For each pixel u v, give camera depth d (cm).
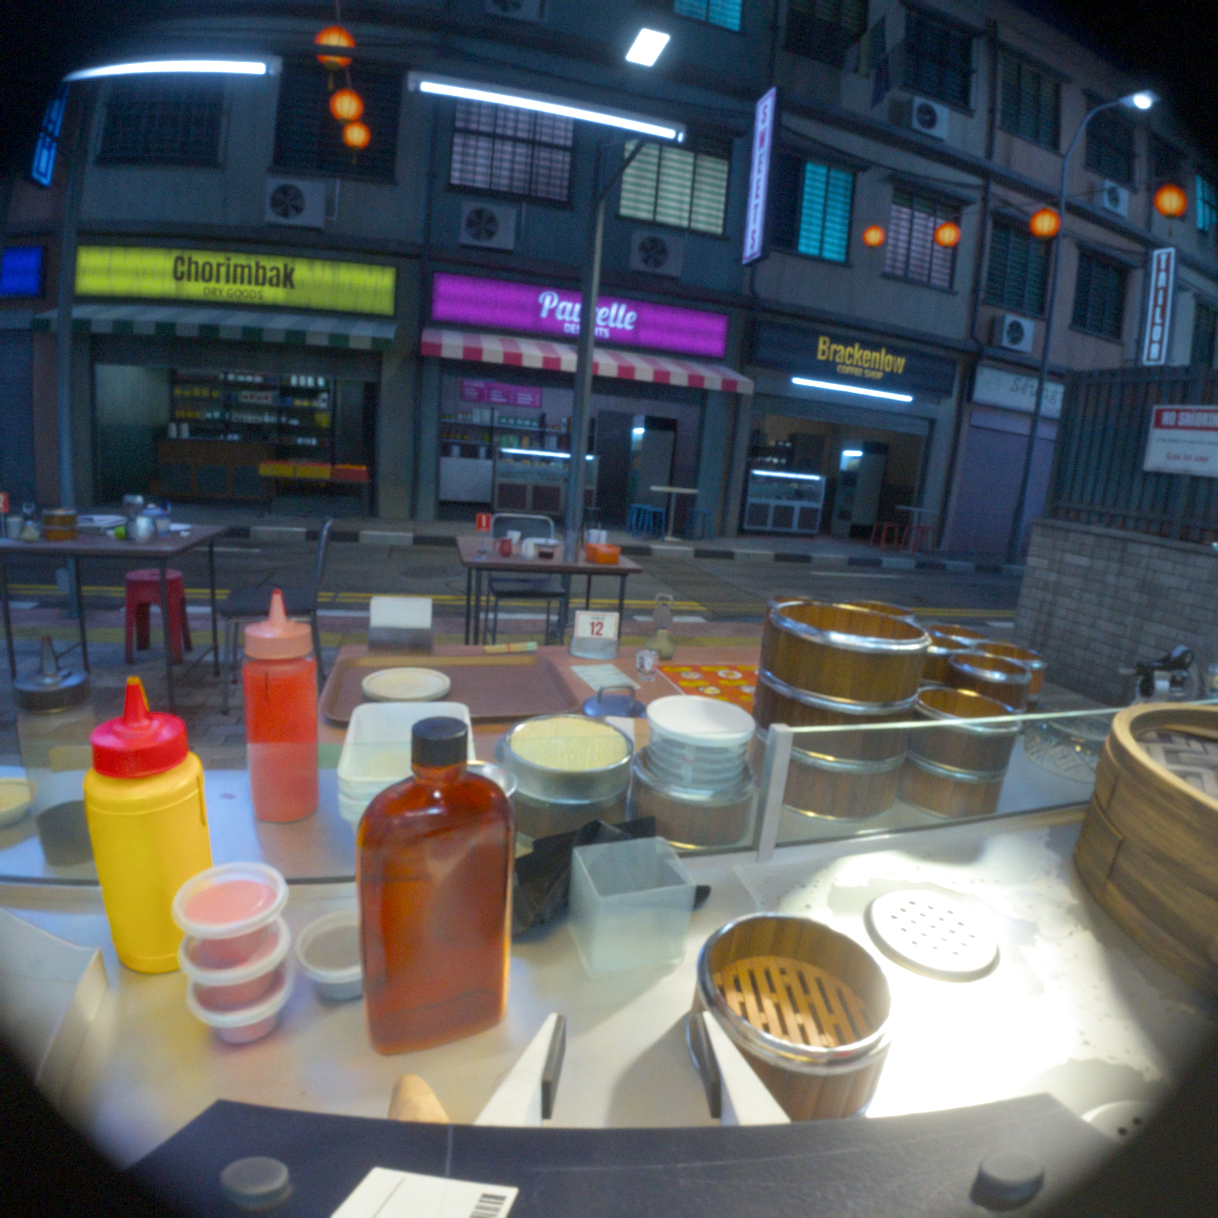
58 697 47.2
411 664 130.6
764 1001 41.7
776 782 60.1
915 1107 36.2
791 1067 33.7
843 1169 5.3
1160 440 362.0
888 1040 35.0
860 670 67.0
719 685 136.3
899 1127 5.9
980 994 45.8
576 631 147.8
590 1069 38.3
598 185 408.4
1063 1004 44.5
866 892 58.3
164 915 40.0
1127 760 56.7
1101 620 397.6
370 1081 35.7
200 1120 5.8
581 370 433.1
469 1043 39.4
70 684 48.1
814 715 69.4
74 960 37.5
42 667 47.8
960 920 53.5
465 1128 6.2
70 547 227.2
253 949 36.0
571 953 48.3
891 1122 6.0
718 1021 36.4
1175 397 356.0
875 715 68.0
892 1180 5.0
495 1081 36.8
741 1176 5.3
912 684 69.3
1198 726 71.1
